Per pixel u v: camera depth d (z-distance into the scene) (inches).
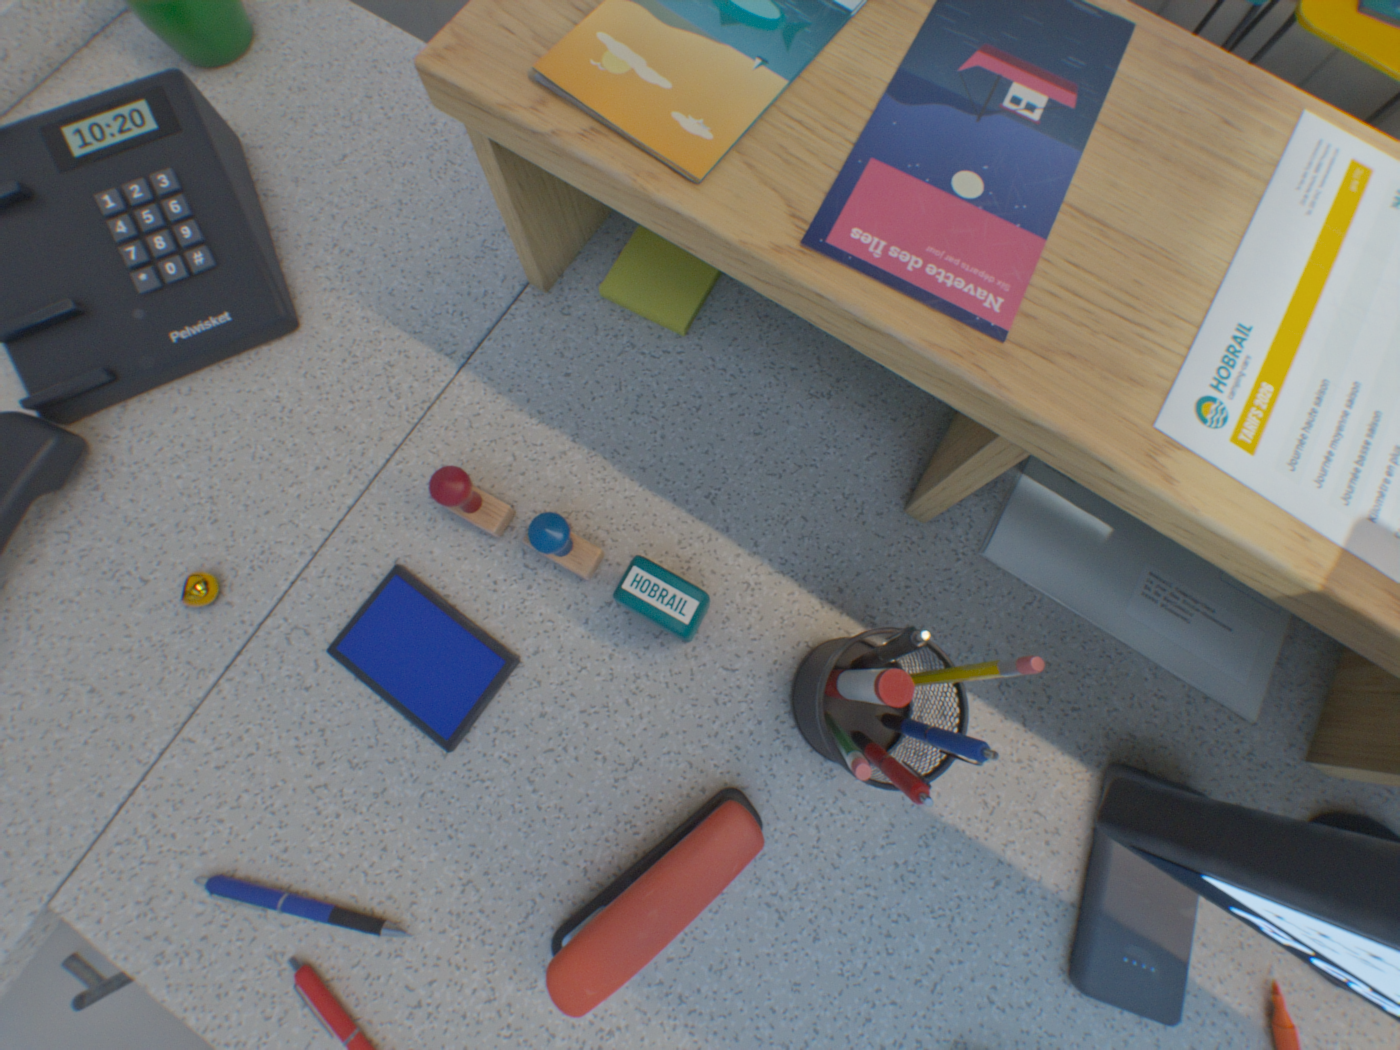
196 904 14.71
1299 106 12.10
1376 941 6.40
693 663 16.62
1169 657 16.99
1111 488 10.54
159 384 17.77
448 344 18.63
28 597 16.32
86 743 15.49
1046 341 10.51
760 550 17.45
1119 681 16.93
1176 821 9.24
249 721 15.80
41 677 15.83
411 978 14.53
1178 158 11.62
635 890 13.33
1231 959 15.30
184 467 17.38
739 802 15.52
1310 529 9.86
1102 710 16.72
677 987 14.72
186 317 17.40
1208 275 10.99
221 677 16.17
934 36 12.06
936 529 17.80
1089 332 10.59
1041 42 12.15
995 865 15.66
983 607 17.29
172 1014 26.38
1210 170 11.59
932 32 12.09
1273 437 10.21
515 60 11.56
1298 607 10.30
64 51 20.55
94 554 16.67
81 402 17.05
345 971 14.50
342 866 15.06
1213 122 11.89
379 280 19.08
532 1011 14.47
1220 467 10.03
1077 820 16.00
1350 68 63.70
